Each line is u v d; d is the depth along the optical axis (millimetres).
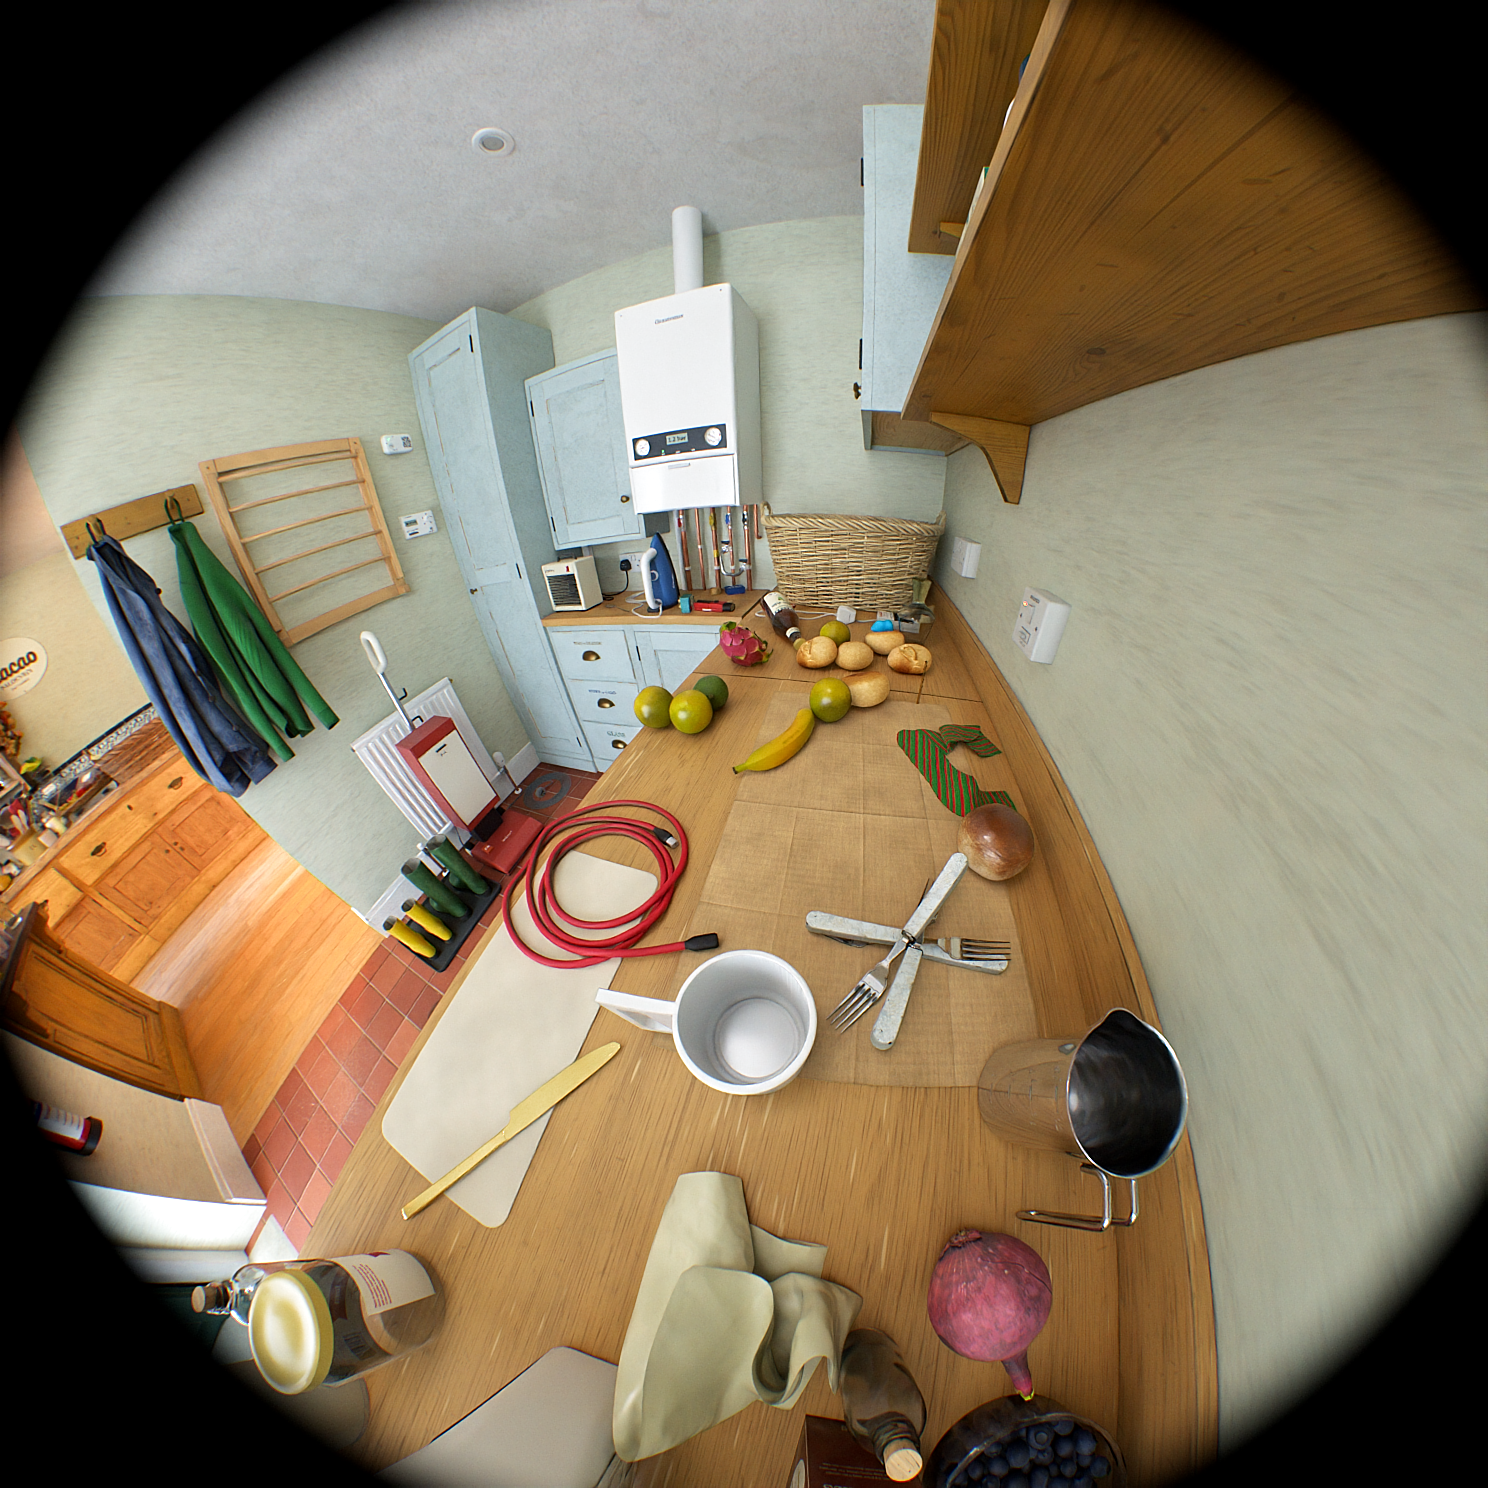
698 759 514
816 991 265
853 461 1098
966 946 275
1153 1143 85
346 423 565
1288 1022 73
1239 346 76
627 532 1219
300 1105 395
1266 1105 63
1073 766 354
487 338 658
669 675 1398
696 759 514
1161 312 88
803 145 301
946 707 617
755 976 231
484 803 1293
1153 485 206
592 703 1549
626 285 755
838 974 277
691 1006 195
